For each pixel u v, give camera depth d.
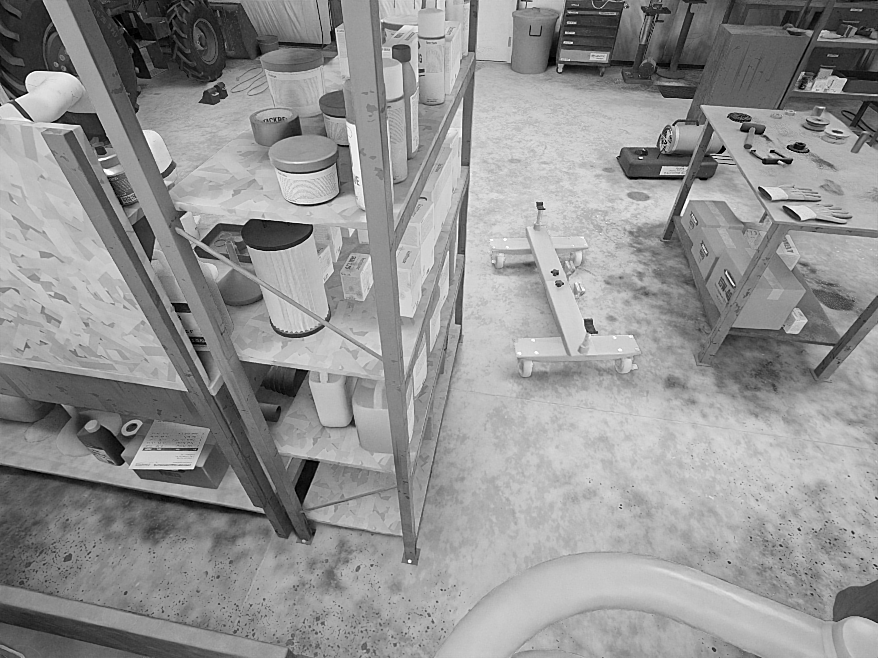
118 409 1.312
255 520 1.819
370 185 0.708
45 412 1.915
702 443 2.083
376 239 0.773
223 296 1.361
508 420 2.164
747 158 2.214
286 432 1.453
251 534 1.780
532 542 1.766
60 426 1.889
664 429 2.135
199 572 1.681
